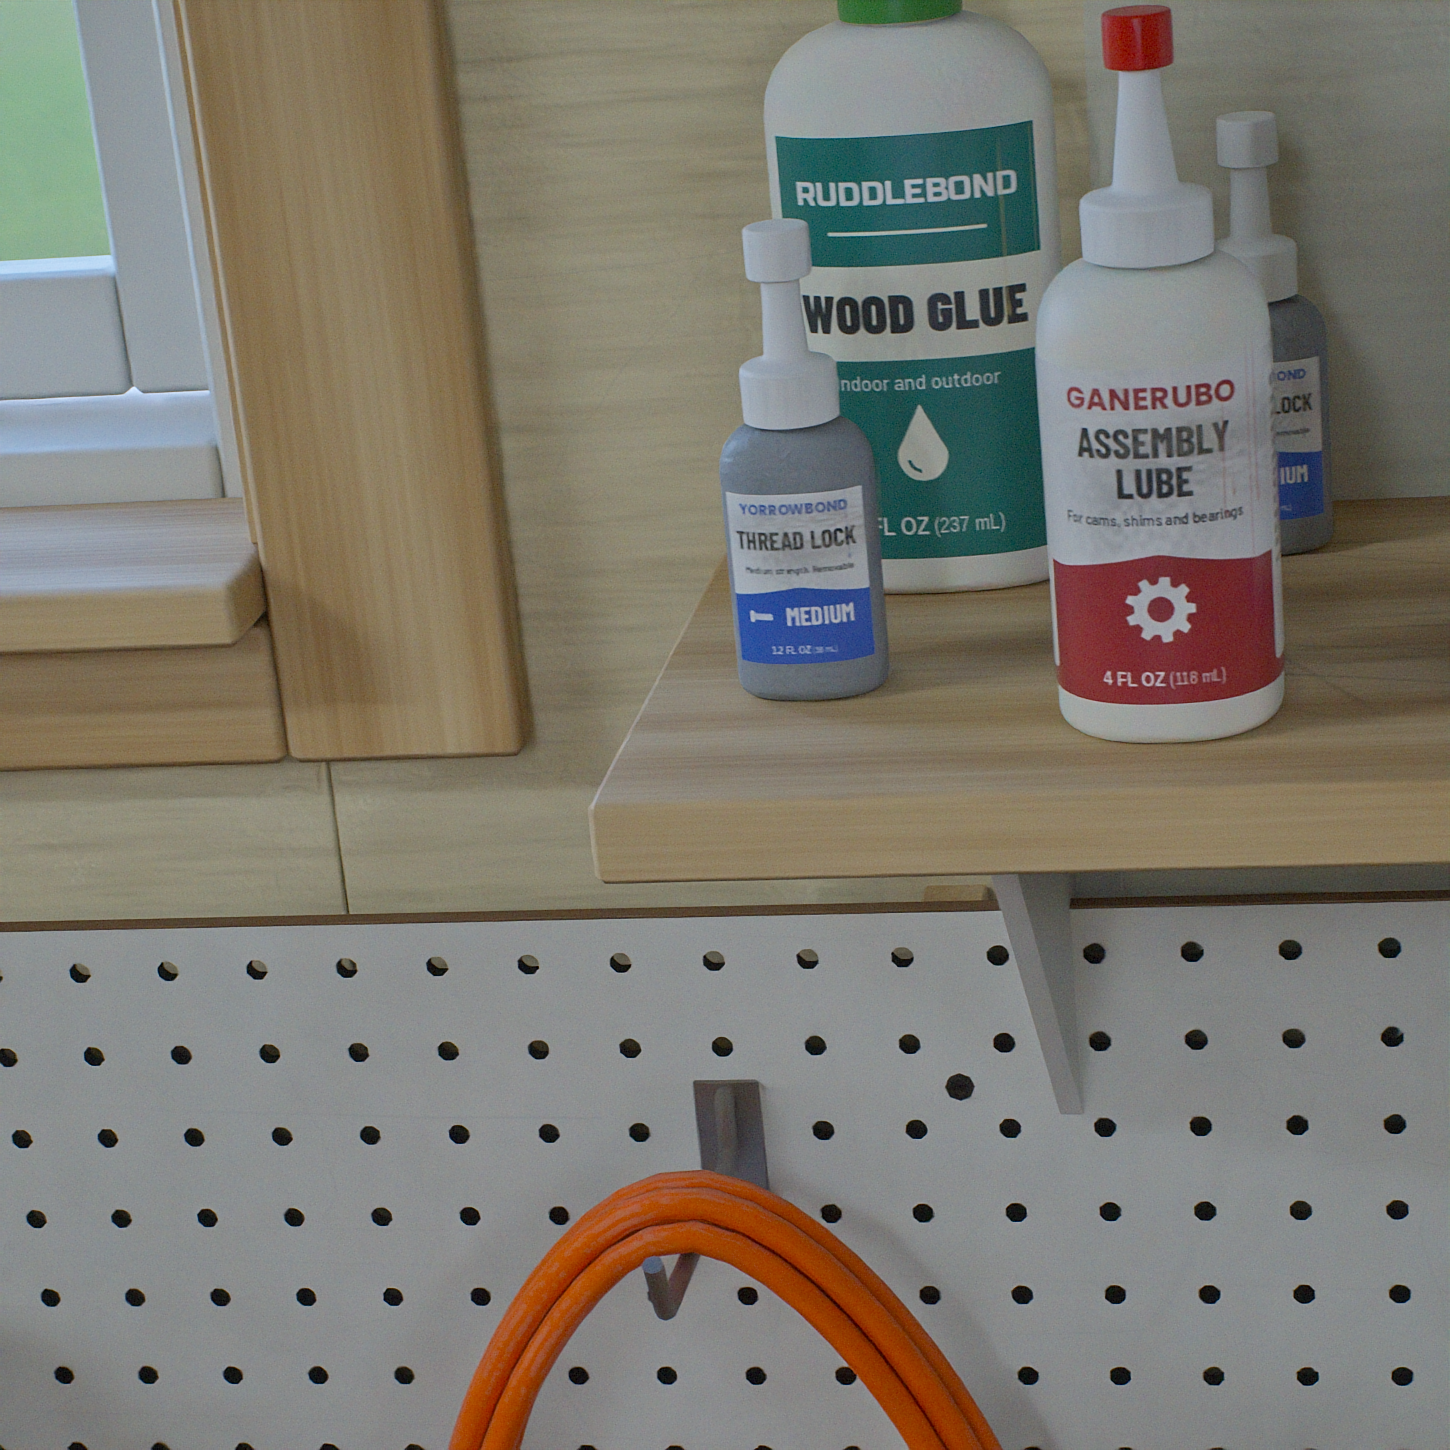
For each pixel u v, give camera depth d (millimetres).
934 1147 948
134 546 950
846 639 774
